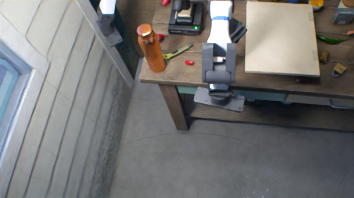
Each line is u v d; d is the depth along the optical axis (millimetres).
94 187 1698
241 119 1806
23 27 973
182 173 1911
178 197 1848
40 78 1096
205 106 1875
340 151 1823
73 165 1433
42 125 1144
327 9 1262
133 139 2057
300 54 1111
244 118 1806
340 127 1695
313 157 1834
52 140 1228
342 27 1211
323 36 1205
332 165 1793
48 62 1138
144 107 2150
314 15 1256
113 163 1972
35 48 1047
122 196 1897
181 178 1898
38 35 1067
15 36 931
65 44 1261
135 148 2027
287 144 1895
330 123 1714
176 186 1880
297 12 1199
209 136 1993
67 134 1355
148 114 2123
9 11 900
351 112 1723
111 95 1844
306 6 1206
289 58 1110
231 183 1841
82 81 1459
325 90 1101
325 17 1245
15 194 1001
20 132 1003
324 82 1115
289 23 1180
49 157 1211
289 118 1765
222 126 2010
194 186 1865
